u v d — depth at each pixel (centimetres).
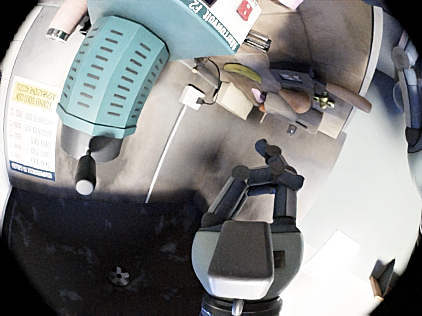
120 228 62.9
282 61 26.5
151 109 54.1
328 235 42.4
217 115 80.8
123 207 63.2
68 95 11.8
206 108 73.1
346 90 16.5
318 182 52.6
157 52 17.4
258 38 20.9
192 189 98.0
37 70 13.5
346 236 35.4
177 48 19.4
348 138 45.5
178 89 57.7
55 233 30.0
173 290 49.7
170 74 51.8
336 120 33.9
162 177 74.9
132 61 15.0
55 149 30.6
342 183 44.6
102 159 19.6
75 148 15.3
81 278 25.4
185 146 75.9
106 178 52.0
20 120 13.5
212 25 11.2
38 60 11.8
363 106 13.9
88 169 12.3
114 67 13.5
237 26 12.9
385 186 26.7
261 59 30.6
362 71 11.5
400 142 21.5
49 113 24.5
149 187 71.6
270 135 73.8
